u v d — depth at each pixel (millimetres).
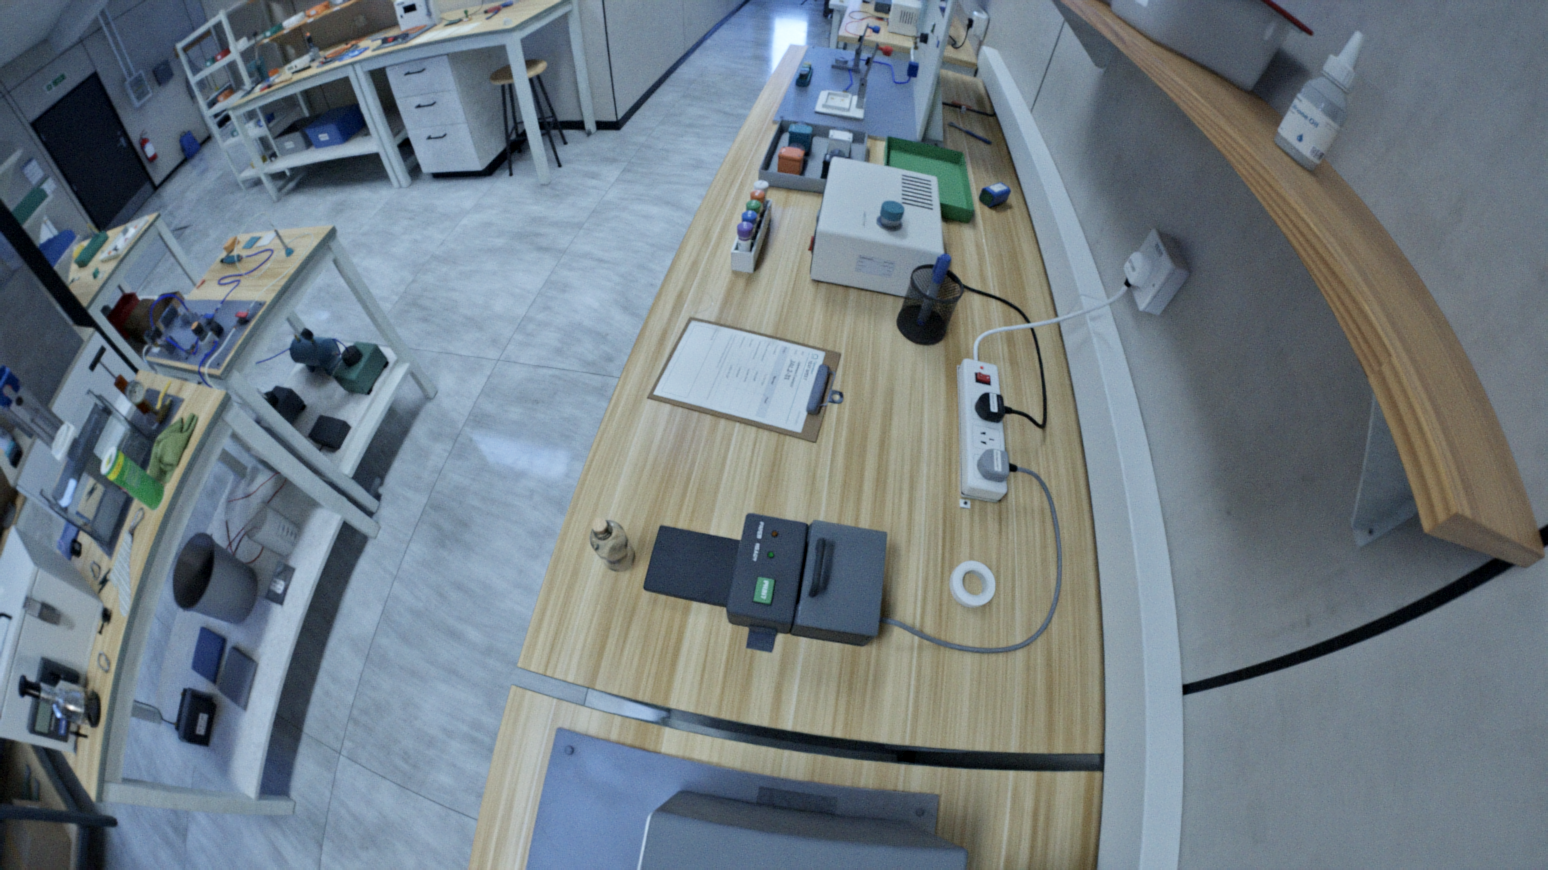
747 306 804
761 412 701
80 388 716
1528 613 85
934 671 551
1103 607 542
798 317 799
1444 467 90
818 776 489
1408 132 166
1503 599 108
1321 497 303
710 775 472
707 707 517
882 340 789
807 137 1015
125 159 2320
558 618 549
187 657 943
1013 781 491
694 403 701
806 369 744
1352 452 272
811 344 773
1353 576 254
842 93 1209
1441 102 119
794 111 1162
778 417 699
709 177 2524
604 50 2327
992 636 575
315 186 2552
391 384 1489
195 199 2718
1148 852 345
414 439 1641
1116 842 387
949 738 514
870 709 527
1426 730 144
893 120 1183
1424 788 126
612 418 684
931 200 817
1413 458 105
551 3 1875
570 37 2251
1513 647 91
